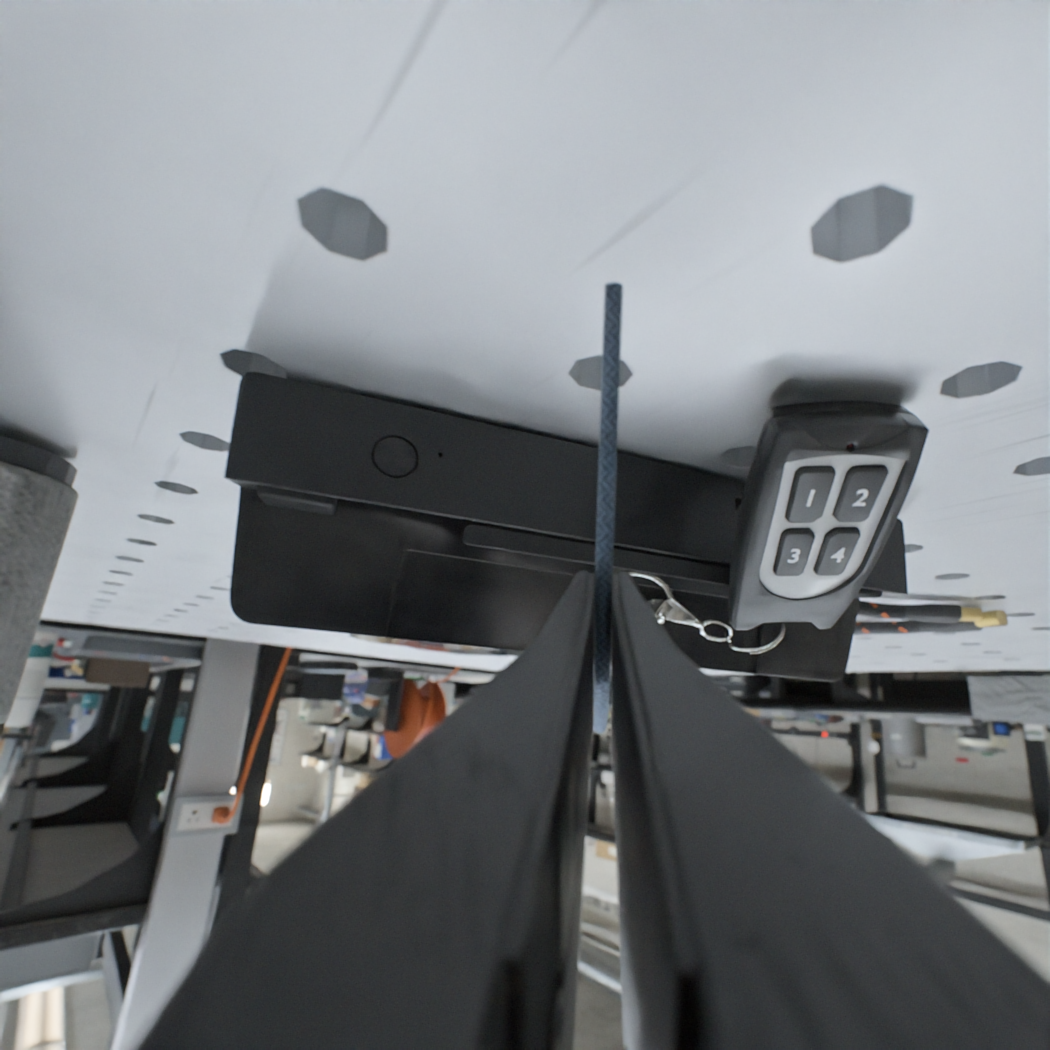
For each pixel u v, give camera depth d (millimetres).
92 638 1144
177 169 78
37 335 117
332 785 8249
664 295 94
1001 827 3061
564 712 61
